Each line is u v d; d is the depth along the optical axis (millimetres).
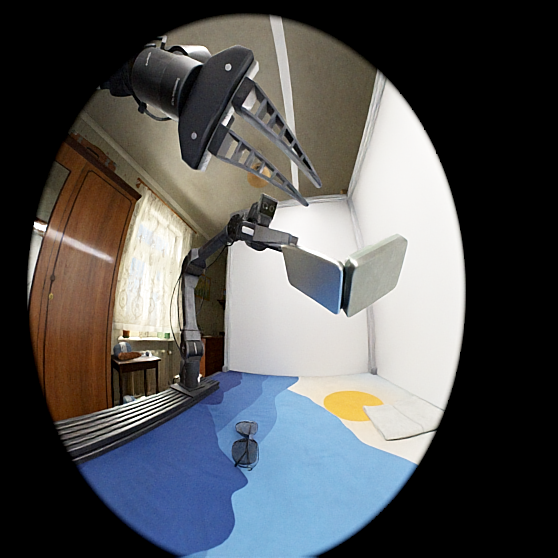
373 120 315
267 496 140
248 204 2354
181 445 232
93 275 661
